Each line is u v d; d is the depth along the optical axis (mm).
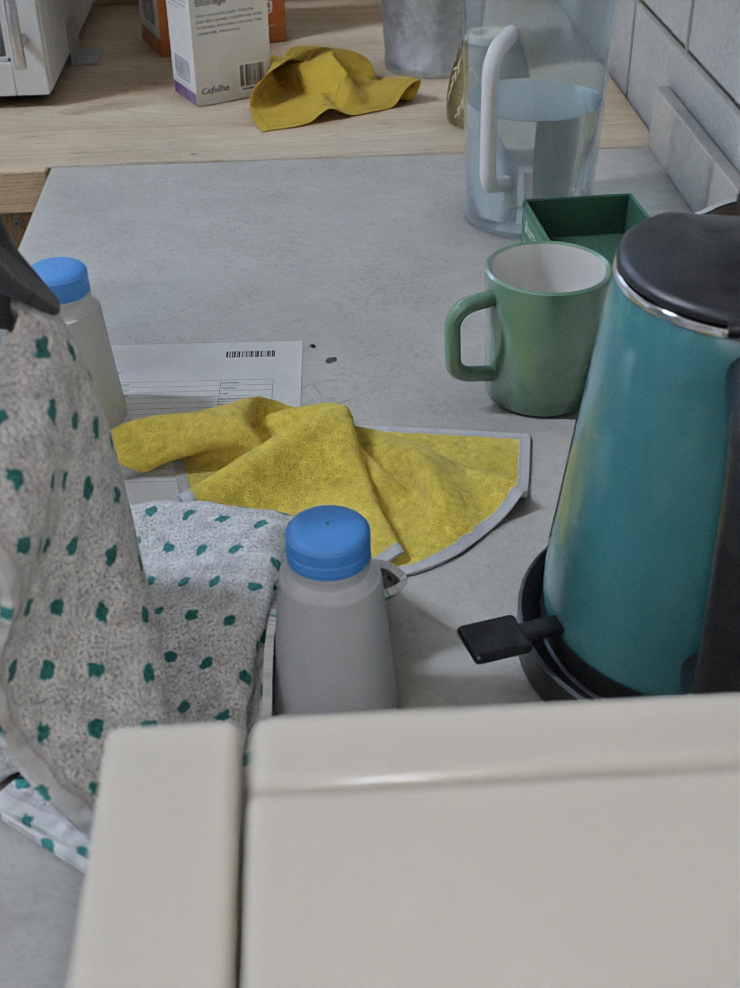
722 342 492
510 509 744
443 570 707
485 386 863
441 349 917
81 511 510
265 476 749
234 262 1044
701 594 543
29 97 1400
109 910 226
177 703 603
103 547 524
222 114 1350
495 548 723
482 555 718
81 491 507
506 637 600
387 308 972
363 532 557
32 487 451
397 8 1407
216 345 926
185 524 698
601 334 550
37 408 461
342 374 890
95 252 1064
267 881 228
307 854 233
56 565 504
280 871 230
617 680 586
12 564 437
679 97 1194
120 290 1004
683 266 513
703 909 222
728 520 453
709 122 1109
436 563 709
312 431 770
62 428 478
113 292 1001
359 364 901
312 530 557
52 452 467
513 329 804
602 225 1036
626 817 239
